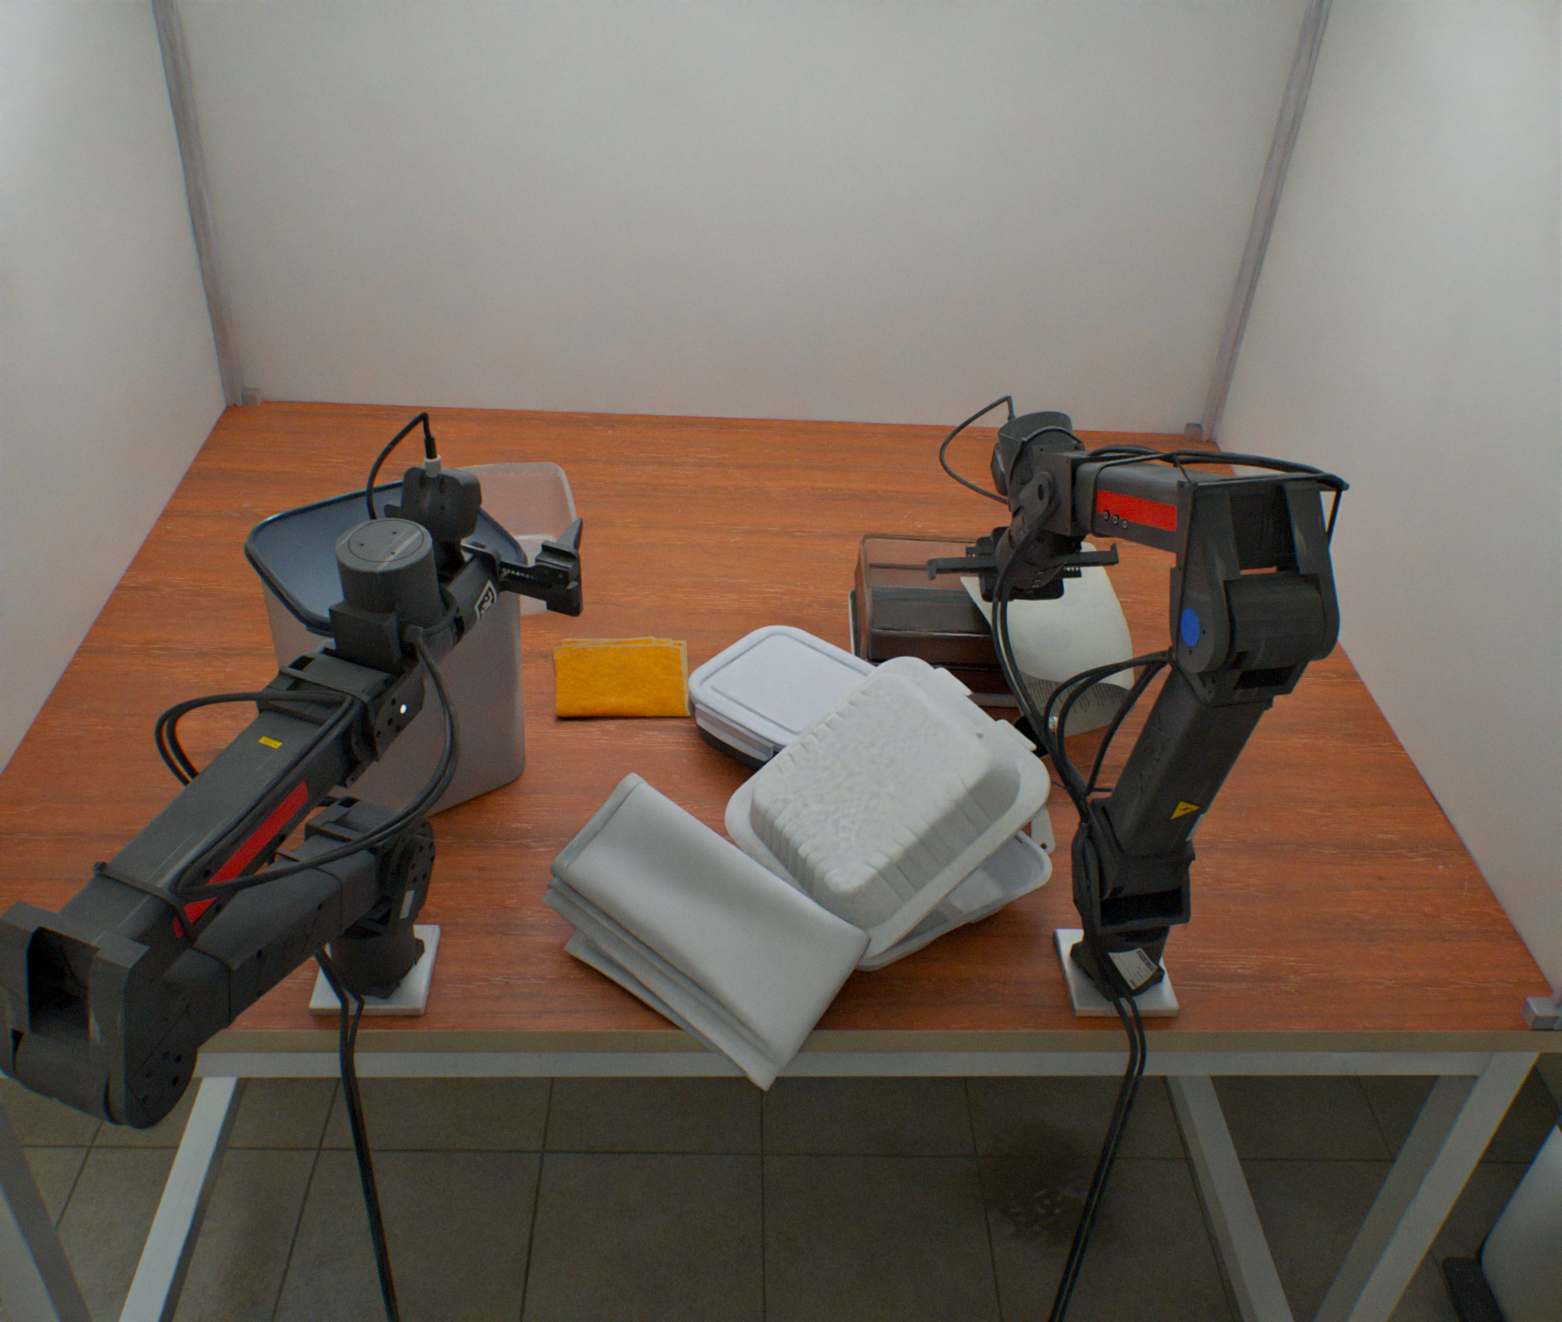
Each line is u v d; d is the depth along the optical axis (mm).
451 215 1706
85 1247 1796
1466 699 1291
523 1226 1860
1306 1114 2088
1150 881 1059
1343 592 1538
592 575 1552
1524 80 1224
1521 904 1200
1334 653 1527
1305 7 1621
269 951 887
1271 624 857
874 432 1876
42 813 1200
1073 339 1844
